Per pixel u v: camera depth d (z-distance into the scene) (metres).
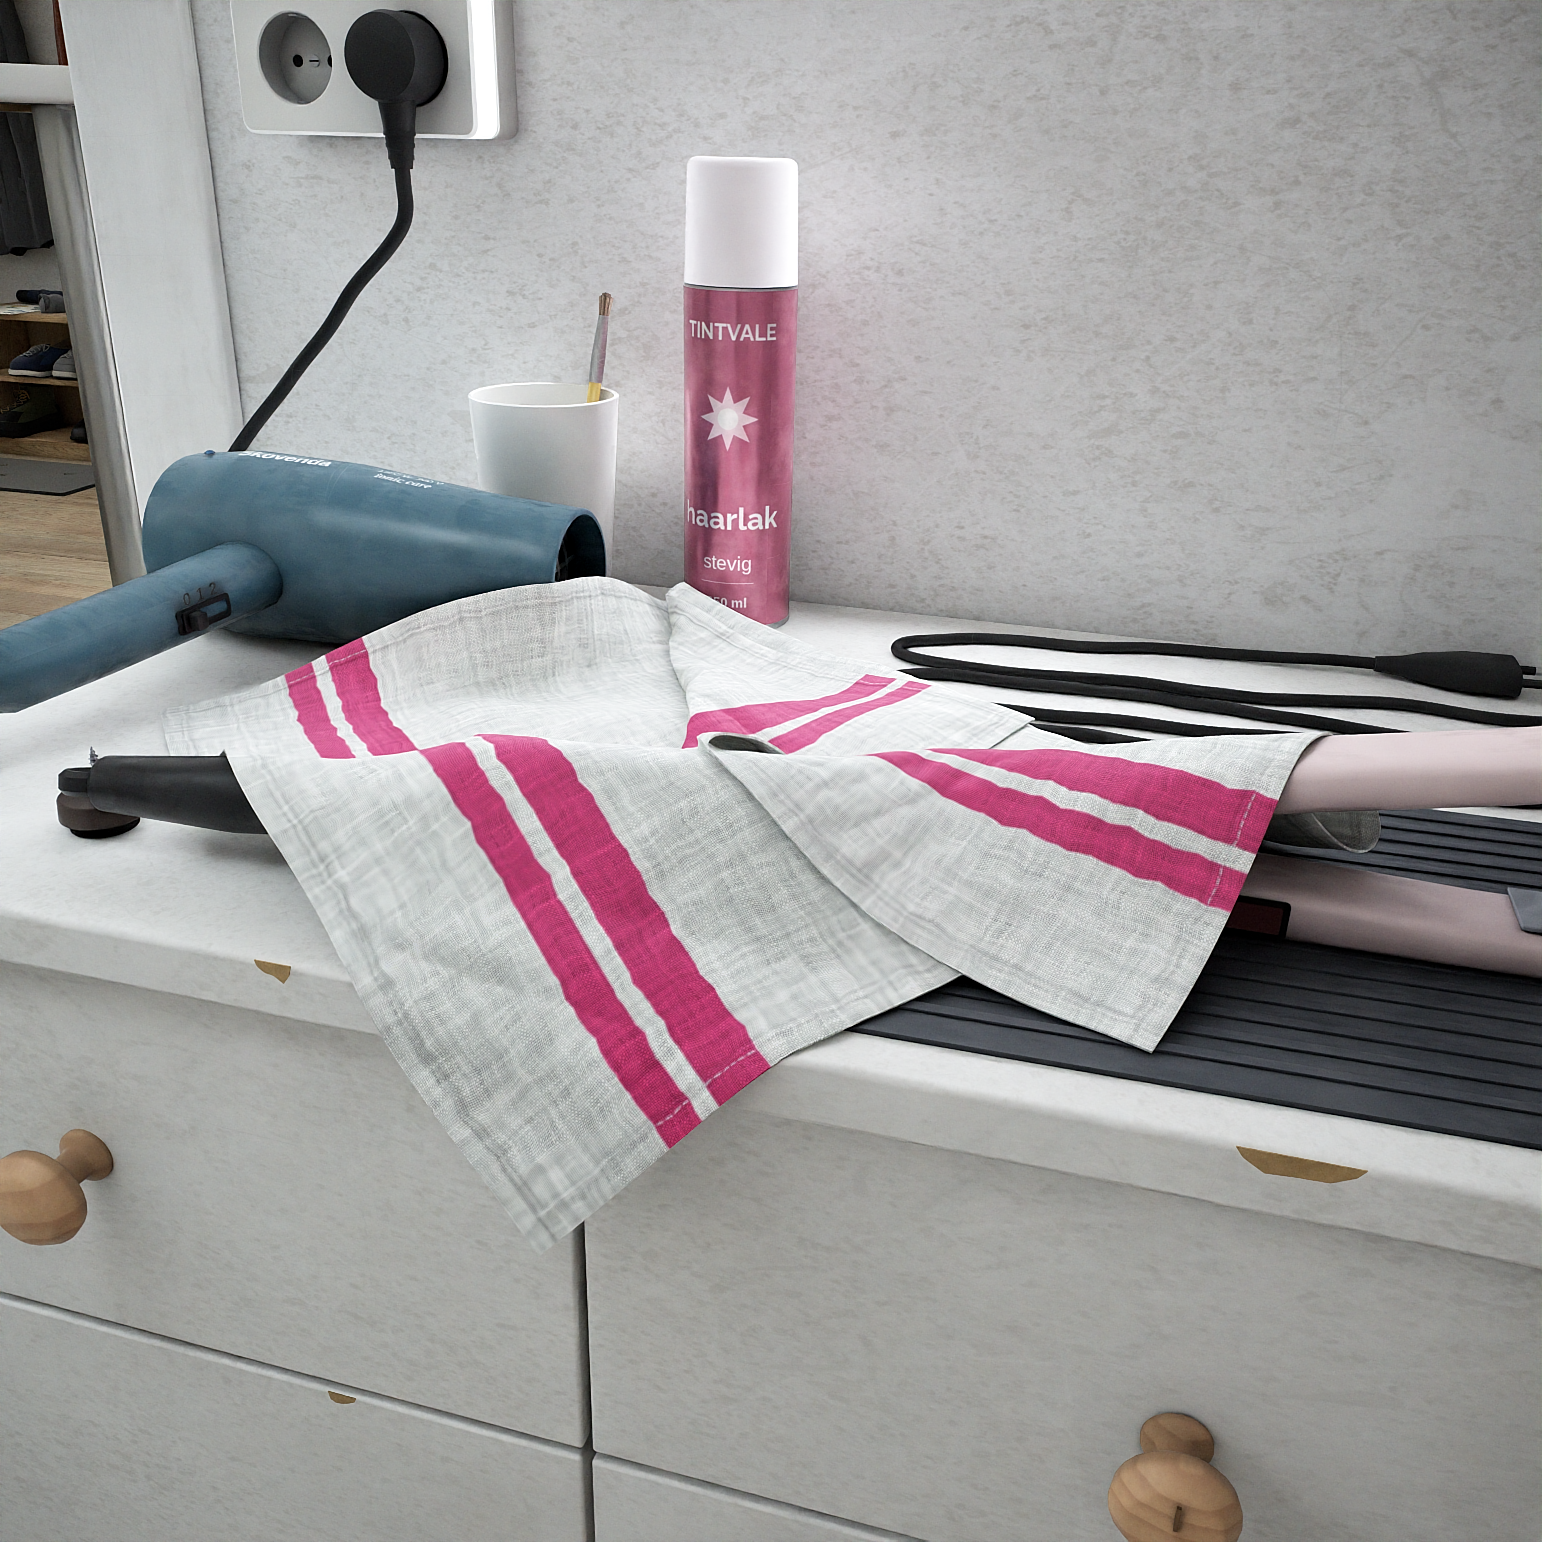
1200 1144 0.345
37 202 4.665
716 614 0.668
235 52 0.720
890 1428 0.426
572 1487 0.478
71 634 0.532
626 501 0.754
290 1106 0.446
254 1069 0.444
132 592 0.563
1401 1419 0.373
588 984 0.388
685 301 0.646
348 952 0.405
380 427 0.778
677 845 0.407
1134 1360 0.391
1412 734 0.412
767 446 0.658
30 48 4.568
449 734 0.551
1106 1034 0.377
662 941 0.394
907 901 0.409
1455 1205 0.332
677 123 0.673
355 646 0.597
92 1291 0.511
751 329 0.633
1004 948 0.400
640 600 0.658
